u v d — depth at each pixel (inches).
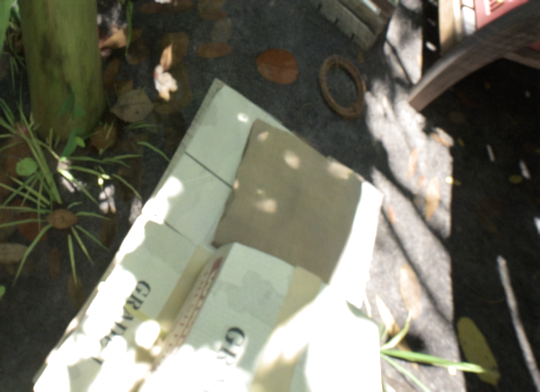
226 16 49.93
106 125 39.33
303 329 14.93
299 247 27.82
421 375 27.65
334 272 26.42
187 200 31.50
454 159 39.12
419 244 33.36
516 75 47.45
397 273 31.74
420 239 33.65
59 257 33.29
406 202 35.96
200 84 44.28
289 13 51.16
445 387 27.54
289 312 15.46
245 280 16.66
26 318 29.78
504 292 31.73
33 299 30.86
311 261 27.06
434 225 34.52
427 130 41.36
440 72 37.80
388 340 28.63
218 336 15.23
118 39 44.51
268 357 14.37
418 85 42.10
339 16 49.12
